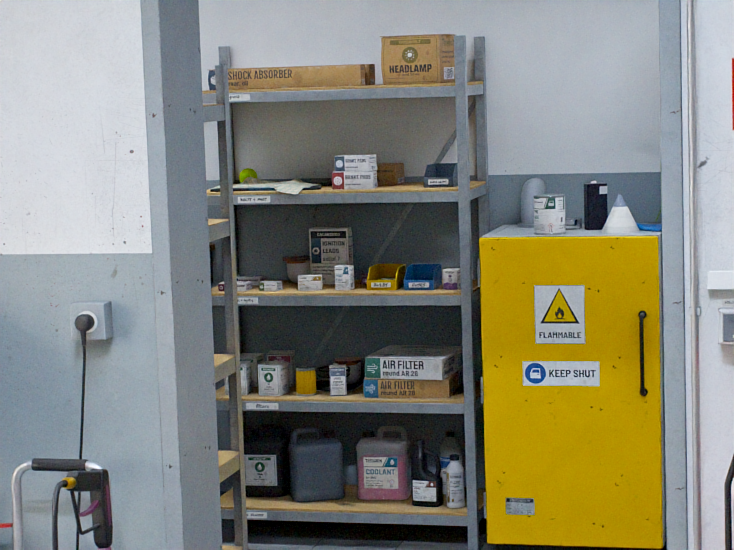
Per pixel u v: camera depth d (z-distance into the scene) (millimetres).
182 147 4141
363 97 6232
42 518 4226
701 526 3853
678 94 3748
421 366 6330
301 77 6330
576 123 6463
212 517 4332
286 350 6733
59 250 4135
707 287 3766
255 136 6758
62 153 4105
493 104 6527
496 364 6112
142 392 4127
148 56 4018
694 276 3761
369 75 6381
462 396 6361
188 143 4180
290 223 6765
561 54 6447
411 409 6323
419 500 6438
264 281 6481
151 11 4004
